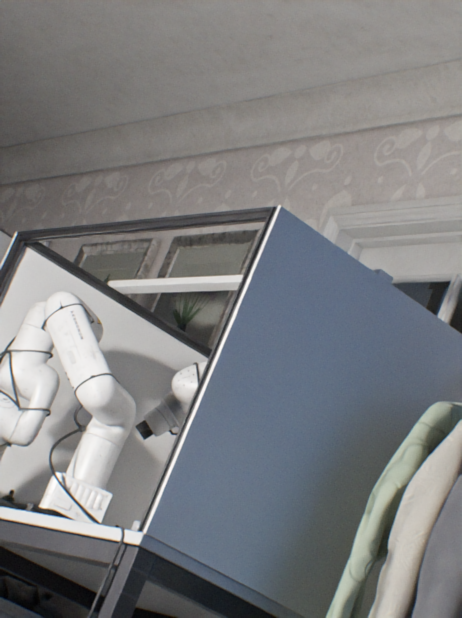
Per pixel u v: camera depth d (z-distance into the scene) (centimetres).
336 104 438.4
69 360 308.8
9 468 354.4
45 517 289.1
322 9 397.9
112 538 270.0
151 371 377.1
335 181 426.9
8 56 501.6
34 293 358.5
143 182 508.0
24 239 352.6
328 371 287.4
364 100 429.3
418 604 248.7
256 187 455.4
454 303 382.3
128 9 439.0
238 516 275.1
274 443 280.0
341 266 289.4
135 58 466.9
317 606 285.4
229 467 274.1
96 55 475.4
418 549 253.7
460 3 370.6
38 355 324.6
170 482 266.8
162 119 499.8
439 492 257.1
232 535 274.3
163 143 506.4
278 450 280.5
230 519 274.1
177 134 499.8
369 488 293.0
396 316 297.3
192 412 270.4
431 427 270.6
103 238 509.8
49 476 360.4
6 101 538.1
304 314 284.2
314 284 285.6
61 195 548.0
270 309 279.7
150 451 376.7
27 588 385.2
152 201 497.5
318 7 397.7
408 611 251.6
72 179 547.6
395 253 406.6
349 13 394.6
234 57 441.5
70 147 550.2
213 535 272.0
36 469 358.5
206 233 463.8
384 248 411.1
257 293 278.0
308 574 284.3
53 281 361.5
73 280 364.6
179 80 469.4
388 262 407.0
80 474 308.9
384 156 415.6
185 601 312.4
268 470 279.1
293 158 448.2
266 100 457.9
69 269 361.7
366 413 292.7
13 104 538.2
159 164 505.8
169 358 380.1
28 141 565.9
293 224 282.9
